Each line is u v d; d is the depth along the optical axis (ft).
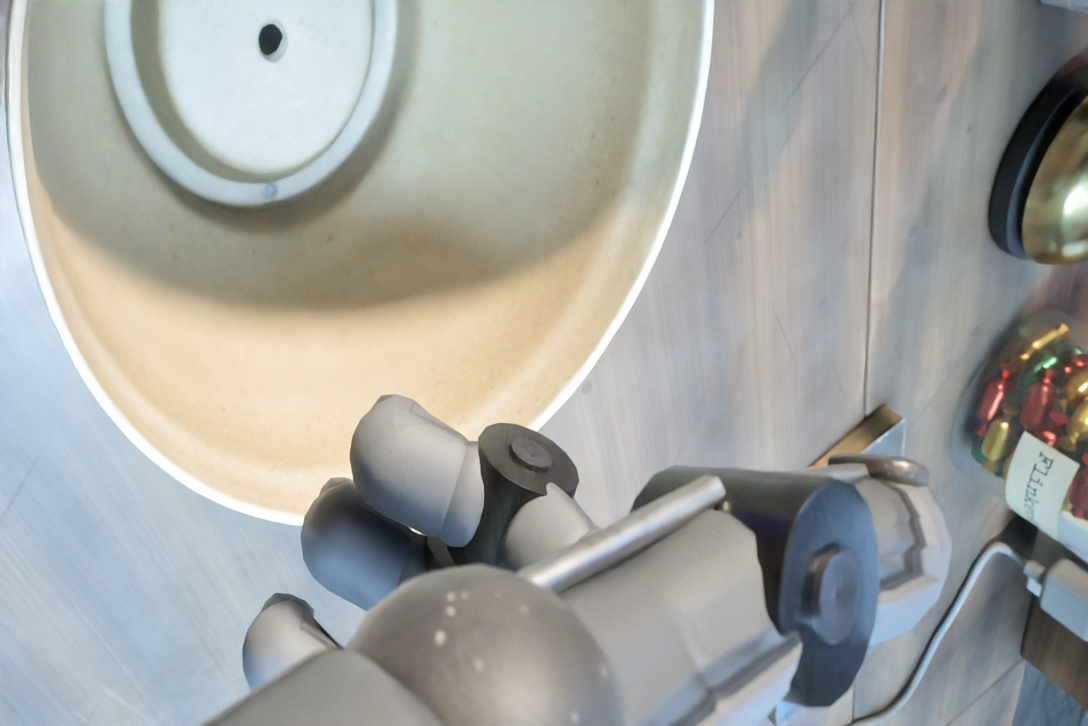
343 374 0.862
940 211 1.504
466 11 0.864
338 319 0.897
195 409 0.731
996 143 1.492
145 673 1.166
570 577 0.184
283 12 0.830
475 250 0.891
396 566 0.350
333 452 0.785
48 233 0.572
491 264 0.879
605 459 1.394
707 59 0.697
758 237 1.330
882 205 1.428
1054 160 1.450
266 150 0.879
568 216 0.829
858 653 0.217
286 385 0.835
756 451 1.569
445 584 0.167
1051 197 1.464
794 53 1.203
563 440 1.332
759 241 1.335
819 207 1.362
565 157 0.834
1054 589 2.029
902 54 1.298
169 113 0.838
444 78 0.901
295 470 0.746
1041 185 1.468
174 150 0.878
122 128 0.806
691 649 0.186
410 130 0.926
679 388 1.400
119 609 1.103
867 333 1.571
